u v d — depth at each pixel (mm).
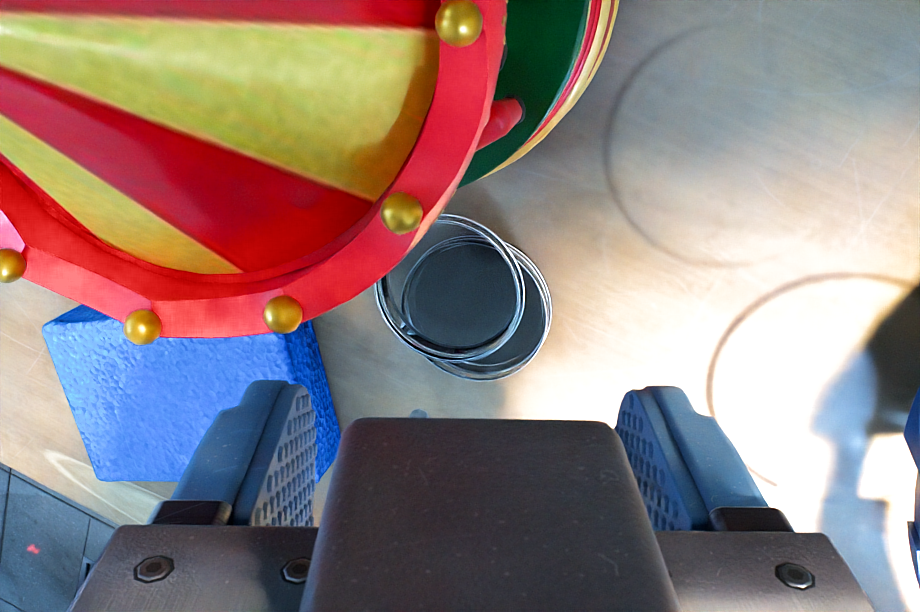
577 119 219
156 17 79
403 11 93
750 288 223
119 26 78
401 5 93
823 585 97
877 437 228
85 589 94
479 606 63
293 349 253
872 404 225
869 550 242
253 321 113
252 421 140
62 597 1822
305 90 91
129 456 283
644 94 211
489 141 139
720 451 134
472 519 73
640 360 240
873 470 232
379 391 270
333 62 91
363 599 64
